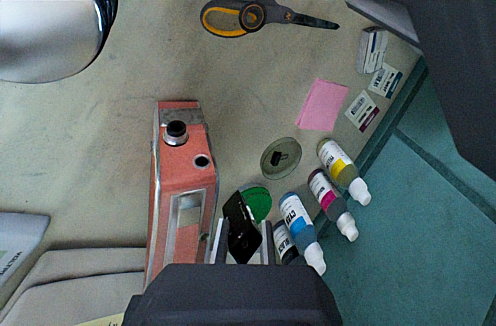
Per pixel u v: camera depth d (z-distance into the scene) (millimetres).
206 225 210
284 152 392
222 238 175
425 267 350
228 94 323
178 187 190
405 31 82
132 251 307
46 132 243
